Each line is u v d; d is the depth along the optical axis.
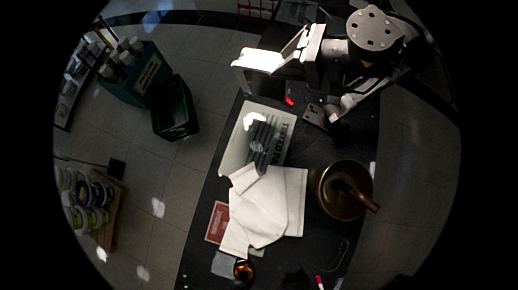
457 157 1.657
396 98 1.840
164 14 2.169
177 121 1.709
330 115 0.516
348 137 0.640
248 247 0.543
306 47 0.244
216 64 1.894
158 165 1.614
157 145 1.662
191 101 1.761
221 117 1.738
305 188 0.582
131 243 1.406
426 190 1.556
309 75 0.263
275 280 0.513
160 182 1.574
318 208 0.577
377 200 1.547
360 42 0.157
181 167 1.614
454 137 1.739
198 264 0.523
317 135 0.640
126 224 1.454
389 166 1.632
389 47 0.142
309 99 0.675
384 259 1.381
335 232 0.555
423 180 1.588
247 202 0.559
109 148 1.645
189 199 1.544
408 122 1.765
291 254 0.538
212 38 1.999
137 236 1.430
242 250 0.530
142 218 1.481
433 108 1.839
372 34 0.148
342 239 0.548
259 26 2.055
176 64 1.901
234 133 0.637
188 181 1.584
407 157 1.657
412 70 0.327
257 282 0.511
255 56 0.345
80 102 1.801
